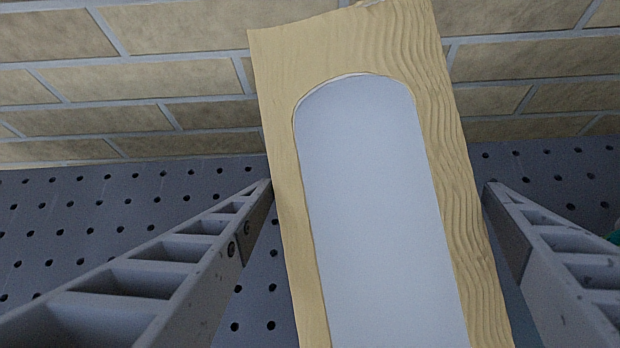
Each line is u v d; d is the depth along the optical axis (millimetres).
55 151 522
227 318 224
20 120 453
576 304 62
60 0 302
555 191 253
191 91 406
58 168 294
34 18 317
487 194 109
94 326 71
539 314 76
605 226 237
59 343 74
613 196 248
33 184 288
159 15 315
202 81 391
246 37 338
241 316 224
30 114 442
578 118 459
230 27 327
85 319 71
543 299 74
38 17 316
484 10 313
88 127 468
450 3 307
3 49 349
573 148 270
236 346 216
